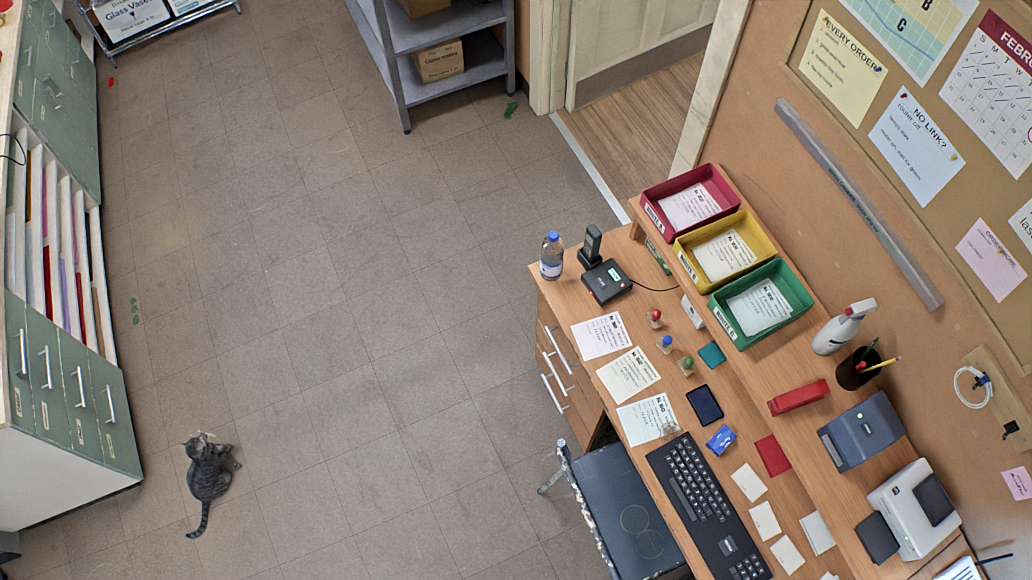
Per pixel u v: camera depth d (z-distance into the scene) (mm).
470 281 2628
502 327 2529
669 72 3188
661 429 1562
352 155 2957
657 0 2693
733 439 1519
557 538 2143
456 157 2935
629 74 3049
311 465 2274
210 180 2915
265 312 2576
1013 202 870
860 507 1265
